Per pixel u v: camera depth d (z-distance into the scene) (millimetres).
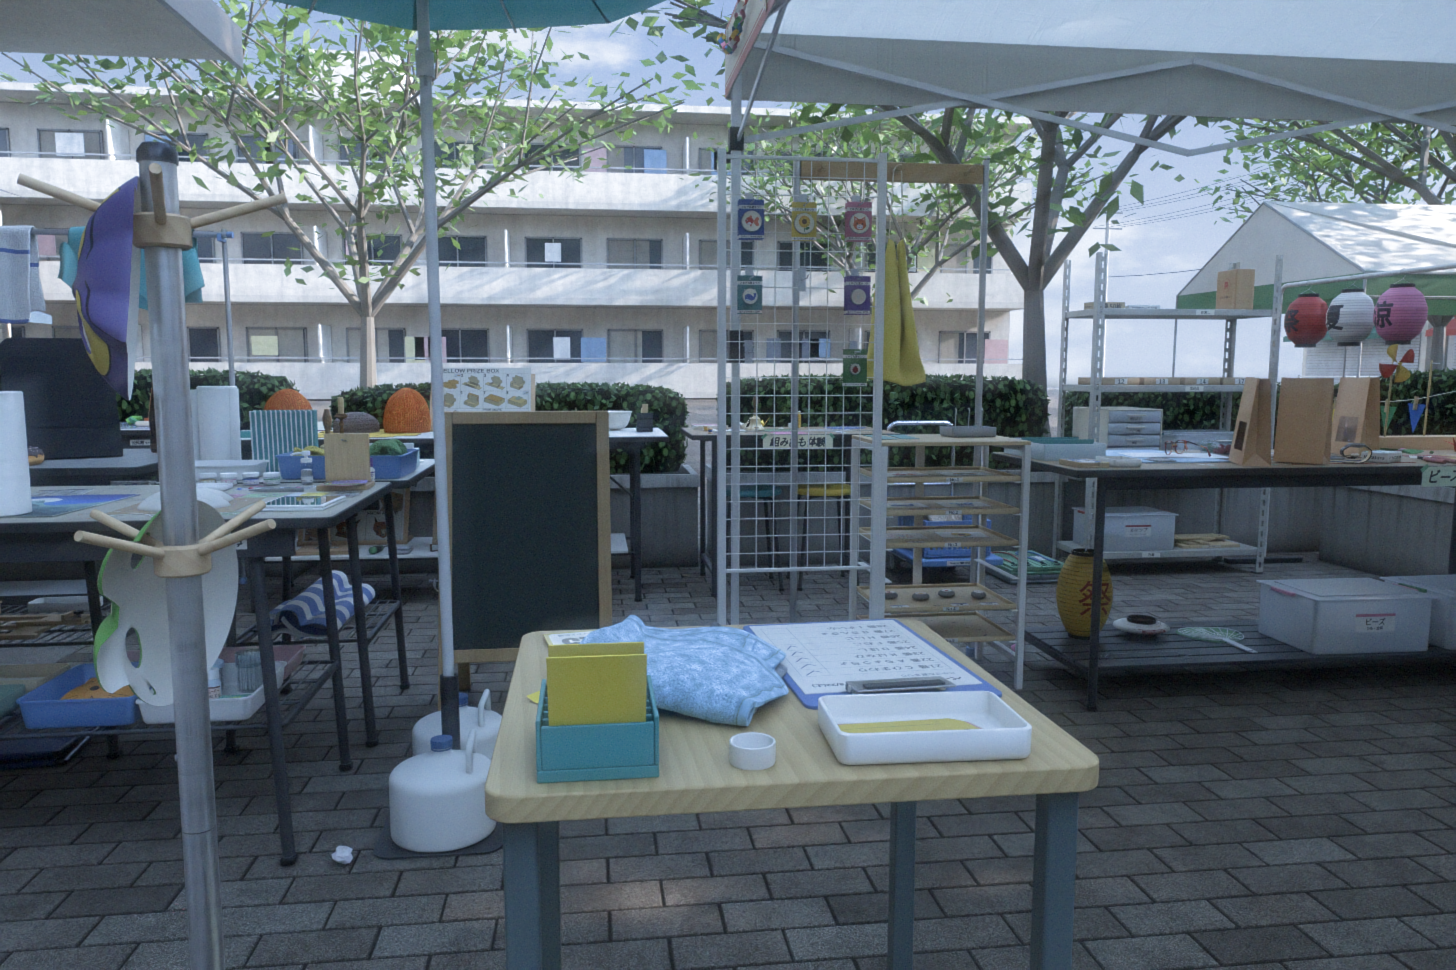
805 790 630
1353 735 2710
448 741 2102
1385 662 3385
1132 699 3004
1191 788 2367
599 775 629
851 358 2841
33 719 1944
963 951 1704
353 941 1732
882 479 2960
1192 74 3289
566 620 2736
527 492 2767
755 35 2537
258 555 1898
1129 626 3230
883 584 2998
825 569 2923
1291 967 1658
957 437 3159
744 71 3106
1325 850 2062
